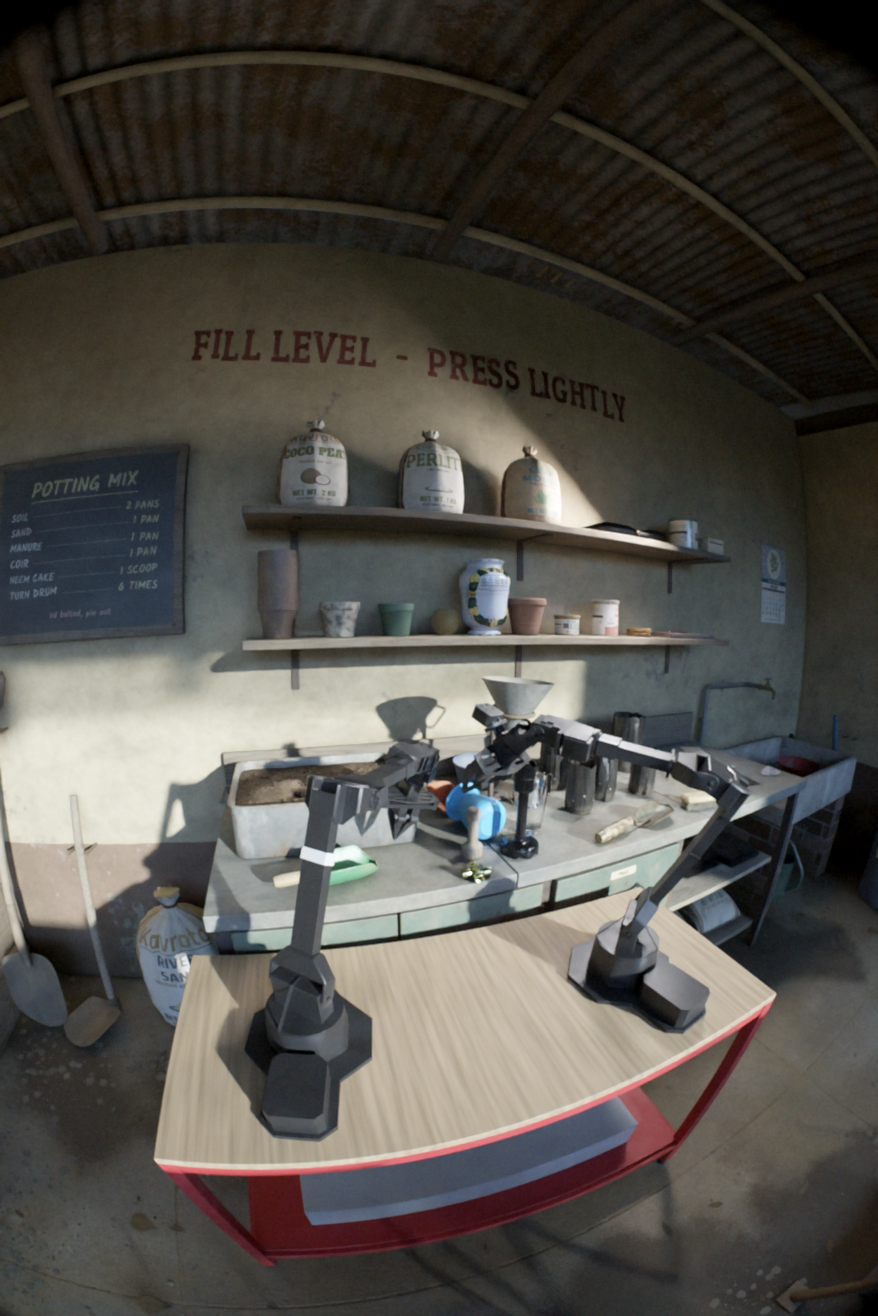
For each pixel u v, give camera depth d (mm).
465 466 1519
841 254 702
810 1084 748
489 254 1376
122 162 600
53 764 1237
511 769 845
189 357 1175
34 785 1219
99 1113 762
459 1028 639
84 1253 280
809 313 1155
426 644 1315
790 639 2271
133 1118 791
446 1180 611
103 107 326
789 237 769
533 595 1669
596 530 1436
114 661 1268
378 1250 481
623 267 1316
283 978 585
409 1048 597
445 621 1422
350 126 680
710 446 1869
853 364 1353
